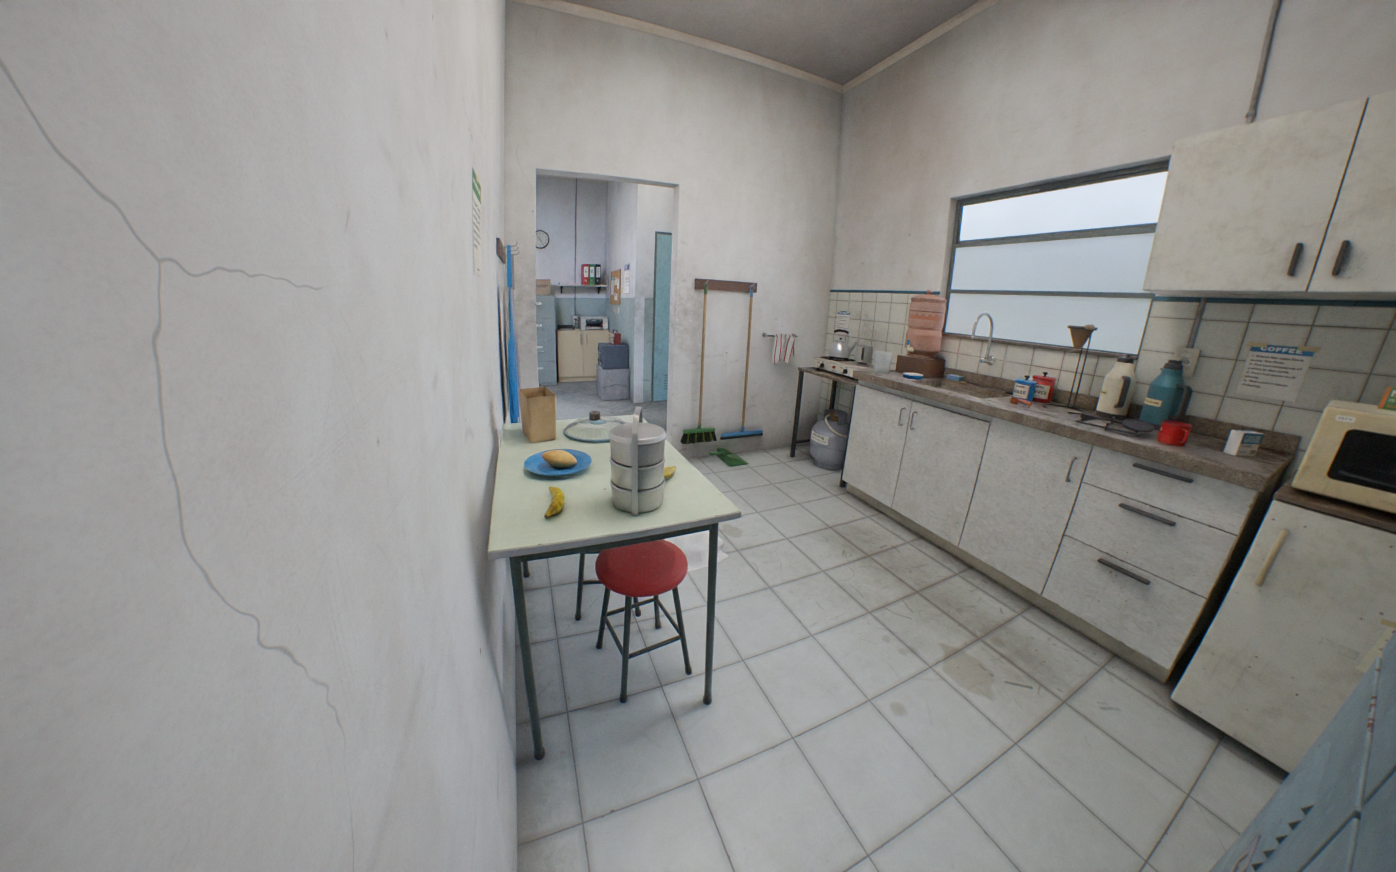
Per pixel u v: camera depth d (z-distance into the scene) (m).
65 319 0.097
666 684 1.249
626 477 0.937
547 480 1.114
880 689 1.219
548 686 1.212
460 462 0.756
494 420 1.495
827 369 2.996
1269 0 1.031
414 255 0.487
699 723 1.114
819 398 3.650
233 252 0.168
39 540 0.088
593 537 0.856
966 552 1.895
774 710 1.158
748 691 1.228
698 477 1.182
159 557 0.123
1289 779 0.326
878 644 1.412
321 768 0.198
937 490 1.993
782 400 3.495
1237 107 1.139
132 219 0.117
